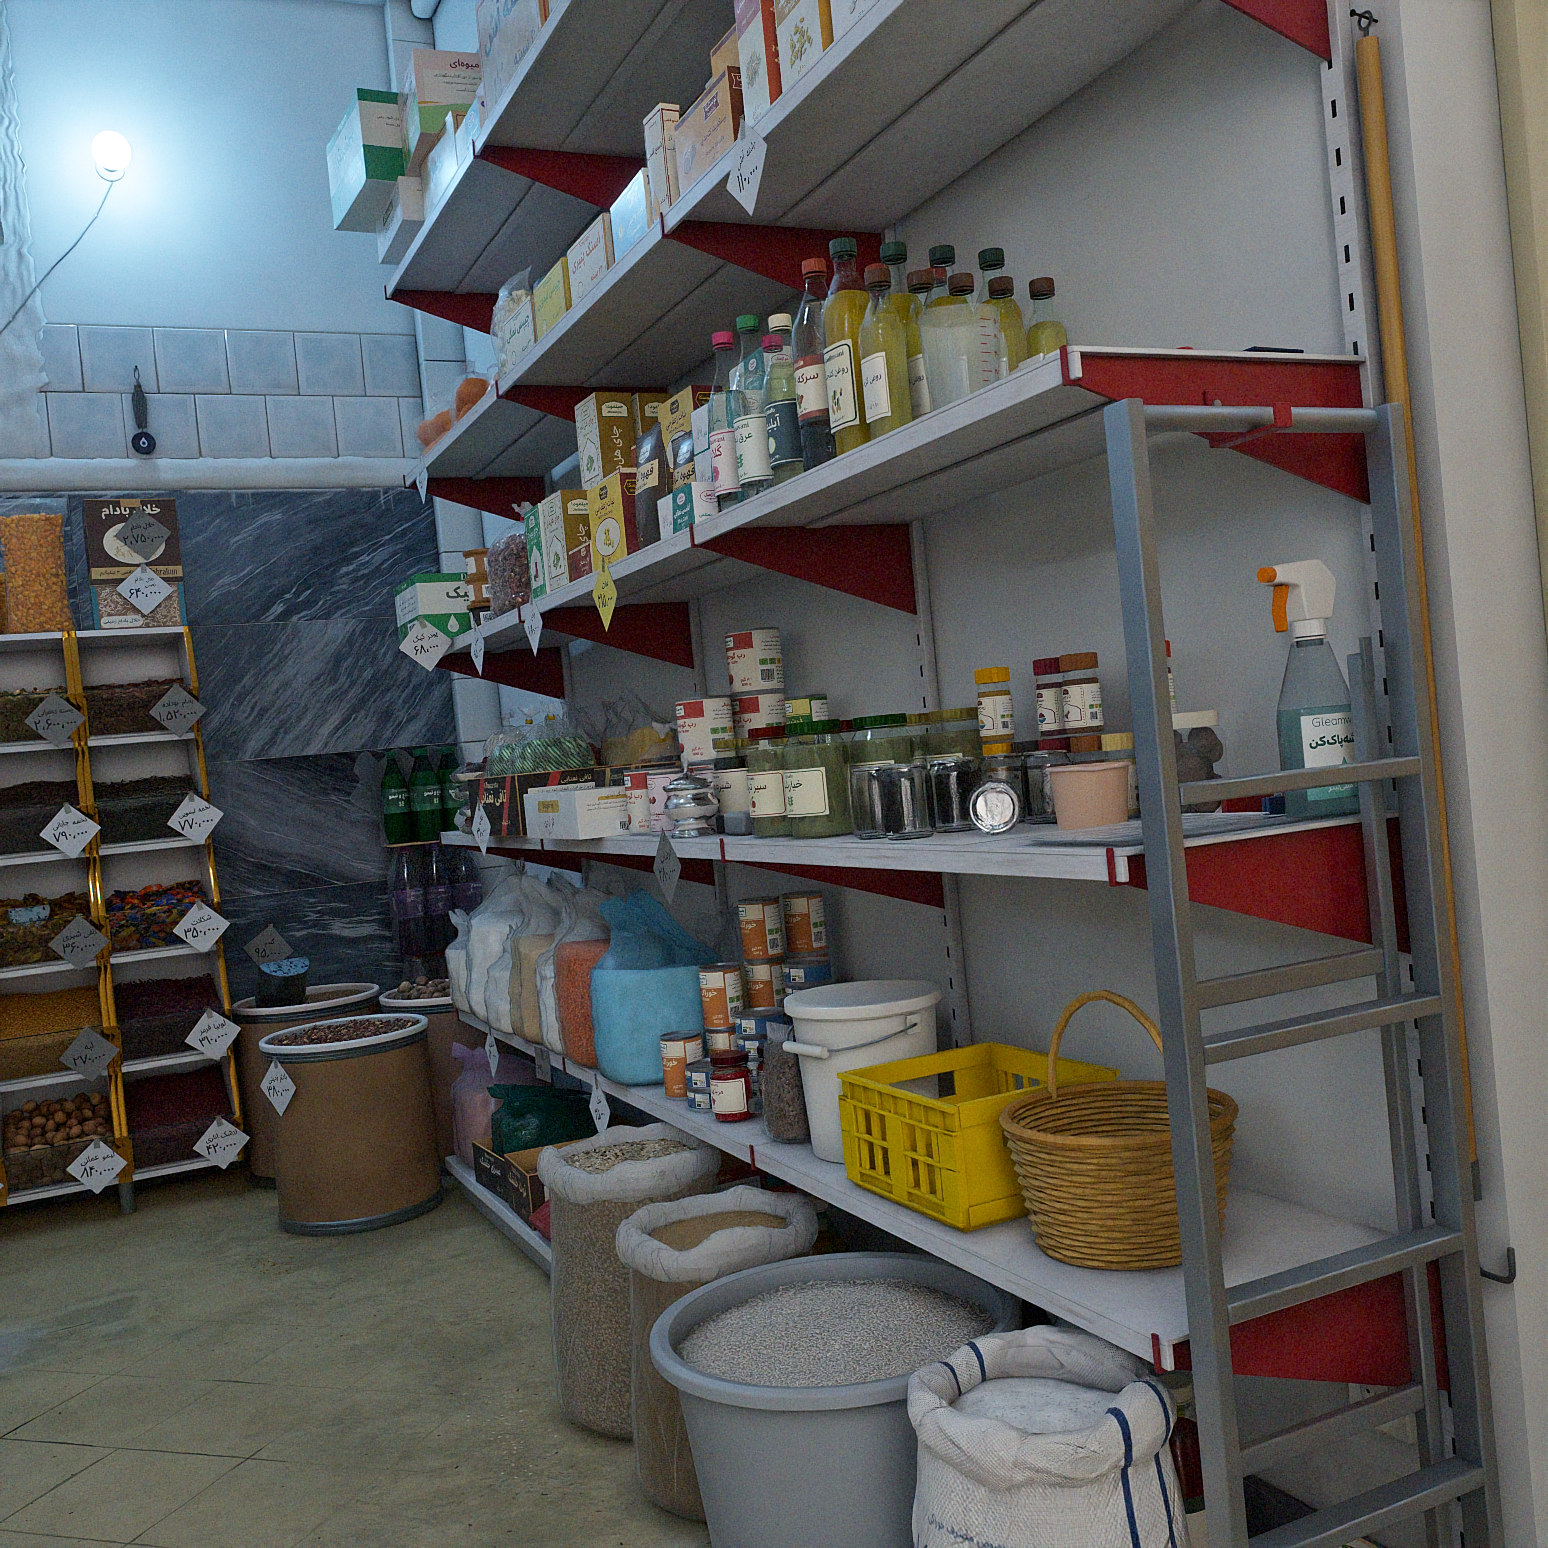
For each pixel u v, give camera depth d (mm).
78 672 3964
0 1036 3930
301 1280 3352
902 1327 1860
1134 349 1428
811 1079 2139
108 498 4333
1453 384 1523
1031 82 1890
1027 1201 1690
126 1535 2242
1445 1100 1493
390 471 4674
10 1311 3332
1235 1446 1359
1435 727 1525
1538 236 1539
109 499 4065
